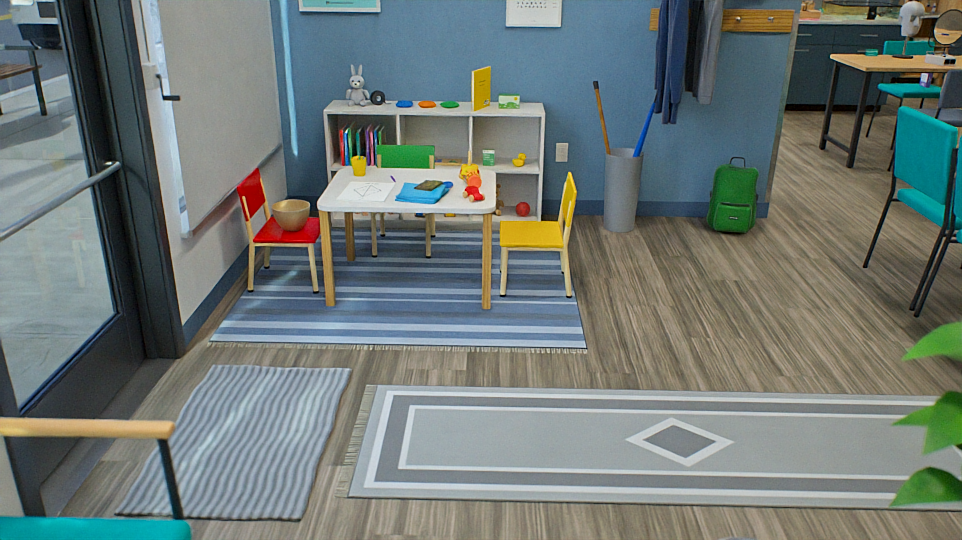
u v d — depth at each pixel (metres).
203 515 2.340
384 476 2.522
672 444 2.695
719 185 4.558
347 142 4.500
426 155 4.319
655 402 2.936
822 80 7.713
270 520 2.338
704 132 4.688
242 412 2.851
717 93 4.597
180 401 2.925
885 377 3.129
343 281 3.929
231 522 2.329
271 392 2.976
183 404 2.907
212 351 3.275
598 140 4.722
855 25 7.505
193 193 3.265
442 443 2.688
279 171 4.712
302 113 4.699
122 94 2.790
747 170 4.514
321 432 2.733
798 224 4.784
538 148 4.637
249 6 3.957
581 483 2.499
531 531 2.305
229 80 3.681
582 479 2.517
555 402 2.930
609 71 4.562
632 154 4.618
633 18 4.444
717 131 4.684
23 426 1.620
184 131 3.157
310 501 2.418
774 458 2.627
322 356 3.244
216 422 2.792
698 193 4.837
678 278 4.014
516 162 4.539
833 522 2.351
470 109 4.443
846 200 5.228
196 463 2.576
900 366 3.210
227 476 2.516
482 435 2.733
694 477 2.532
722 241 4.506
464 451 2.648
